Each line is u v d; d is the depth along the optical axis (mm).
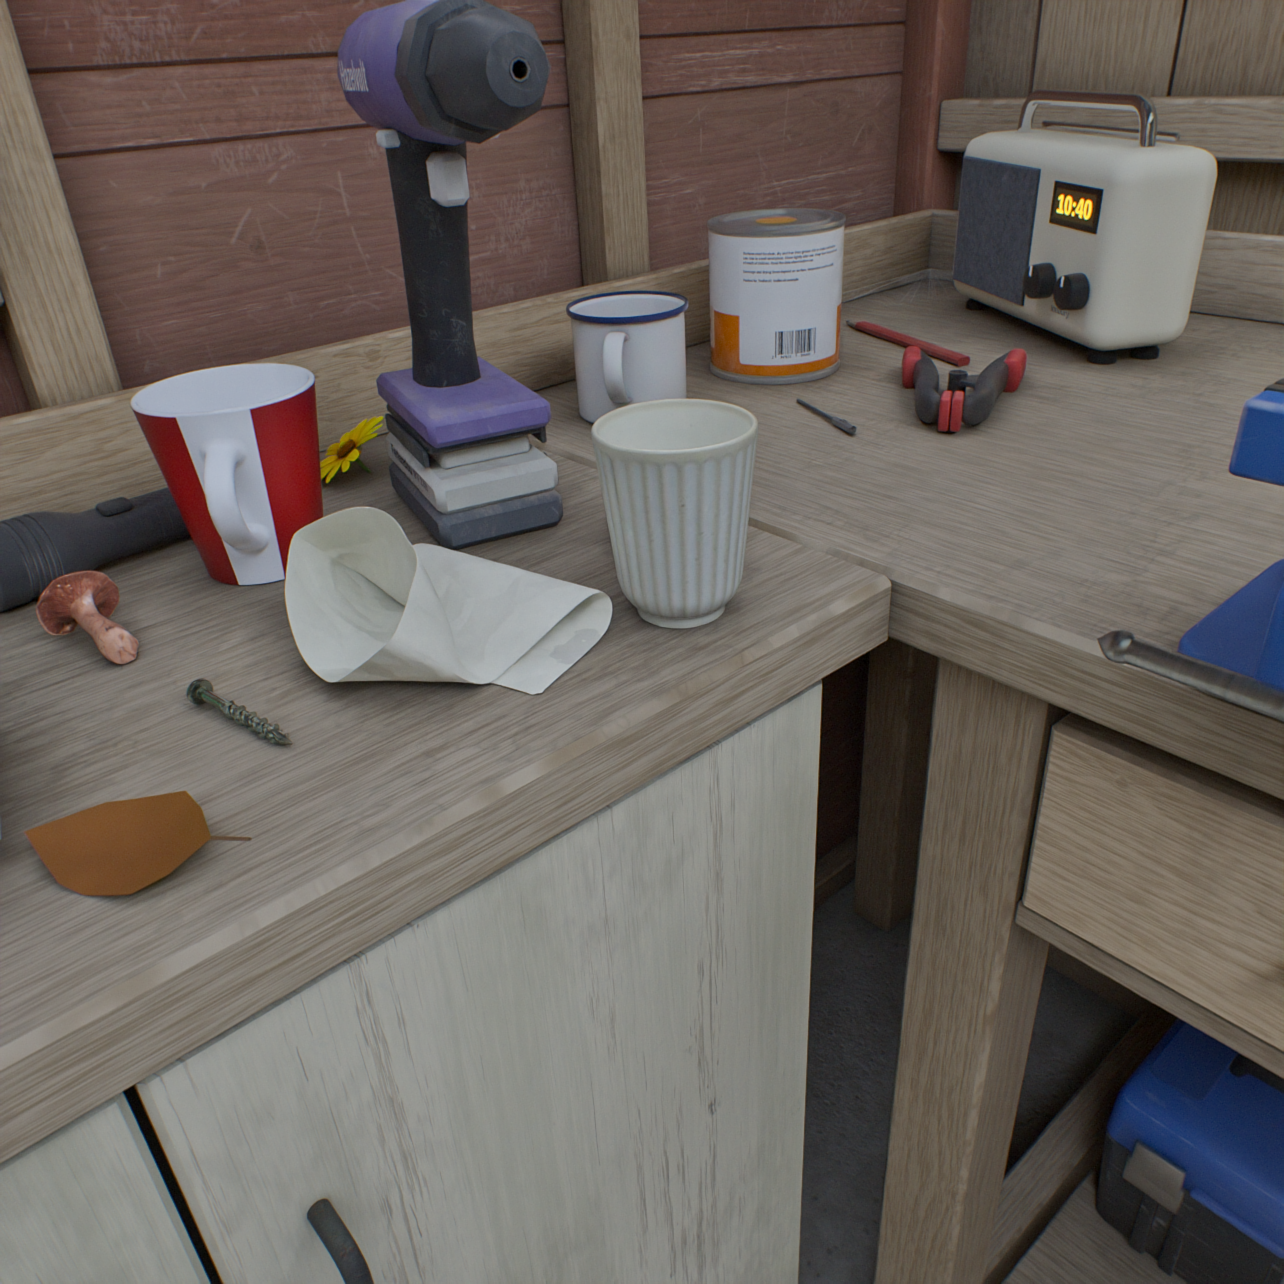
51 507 638
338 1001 390
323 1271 436
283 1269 420
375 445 753
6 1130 306
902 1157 762
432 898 390
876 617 531
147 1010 324
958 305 1033
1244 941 485
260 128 696
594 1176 554
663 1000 540
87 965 327
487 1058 460
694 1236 659
